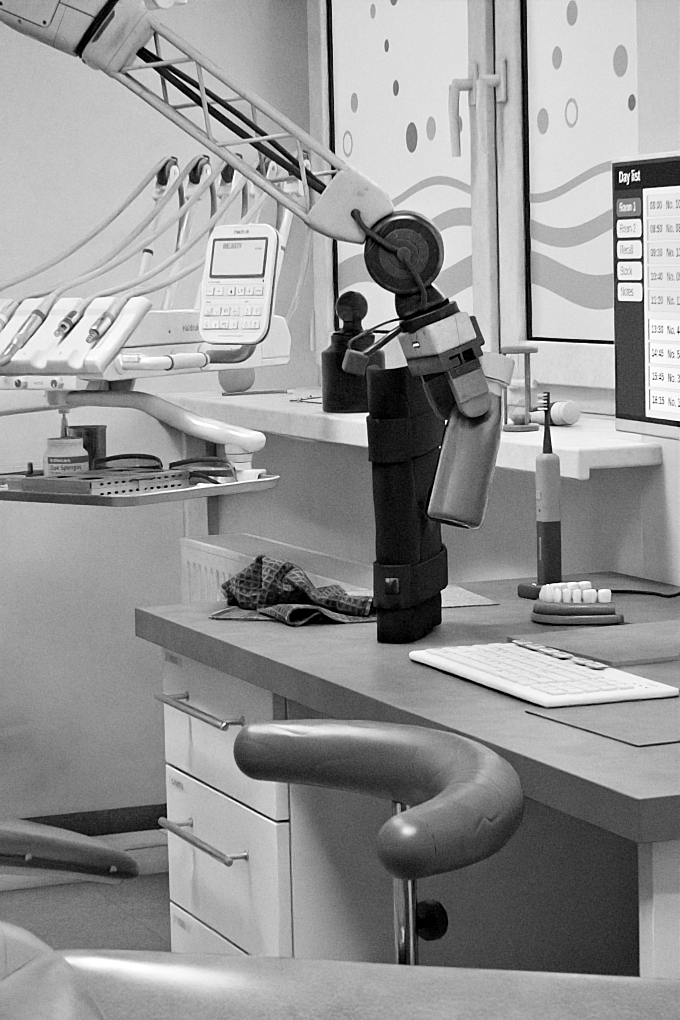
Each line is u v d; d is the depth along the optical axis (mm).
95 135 5179
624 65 4107
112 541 5261
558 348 4323
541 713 2602
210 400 4960
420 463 3124
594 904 3274
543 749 2427
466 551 4219
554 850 3247
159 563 5302
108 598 5267
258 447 3988
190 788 3397
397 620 3103
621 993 1726
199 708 3344
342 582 4268
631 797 2210
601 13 4169
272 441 5019
